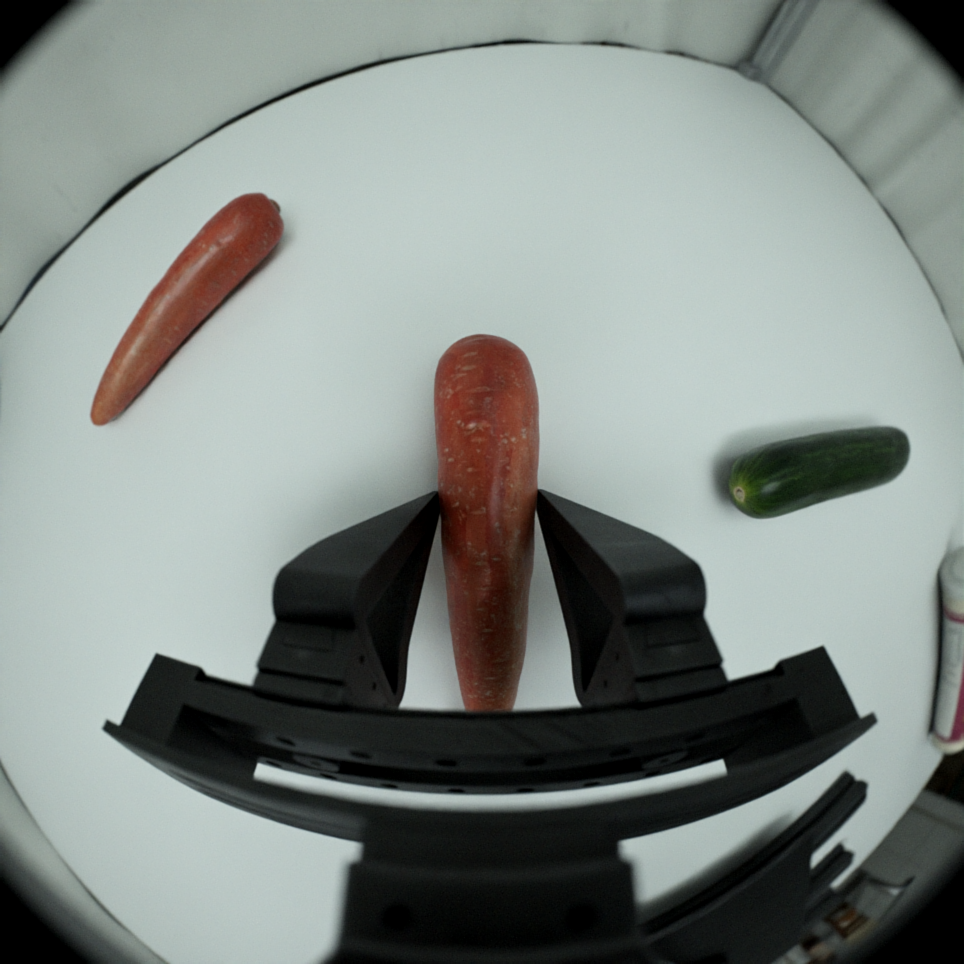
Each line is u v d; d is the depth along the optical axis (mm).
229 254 141
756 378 175
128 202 183
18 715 118
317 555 82
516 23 201
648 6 168
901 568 165
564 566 118
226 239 136
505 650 125
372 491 160
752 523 165
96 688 137
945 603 148
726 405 172
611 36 226
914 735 144
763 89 251
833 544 165
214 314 169
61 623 140
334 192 182
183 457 159
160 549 152
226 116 191
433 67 207
